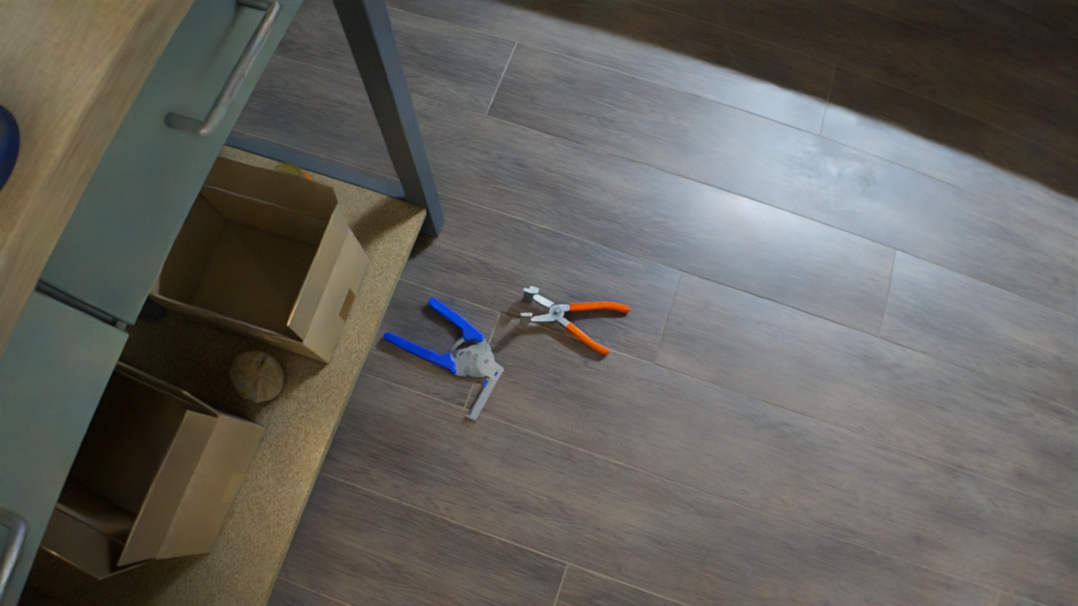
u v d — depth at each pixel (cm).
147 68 34.6
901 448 112.7
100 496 96.5
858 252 121.2
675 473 111.8
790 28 133.0
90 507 88.0
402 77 78.6
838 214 123.0
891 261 120.8
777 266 120.5
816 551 108.7
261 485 97.6
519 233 122.0
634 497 110.9
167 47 39.3
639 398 114.8
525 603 107.0
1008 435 113.1
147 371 101.6
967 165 125.8
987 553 108.3
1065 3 136.9
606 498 110.8
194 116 44.5
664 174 124.8
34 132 31.0
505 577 107.9
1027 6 136.1
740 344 117.0
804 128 127.3
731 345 117.0
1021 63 132.1
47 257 32.2
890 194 124.0
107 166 38.0
